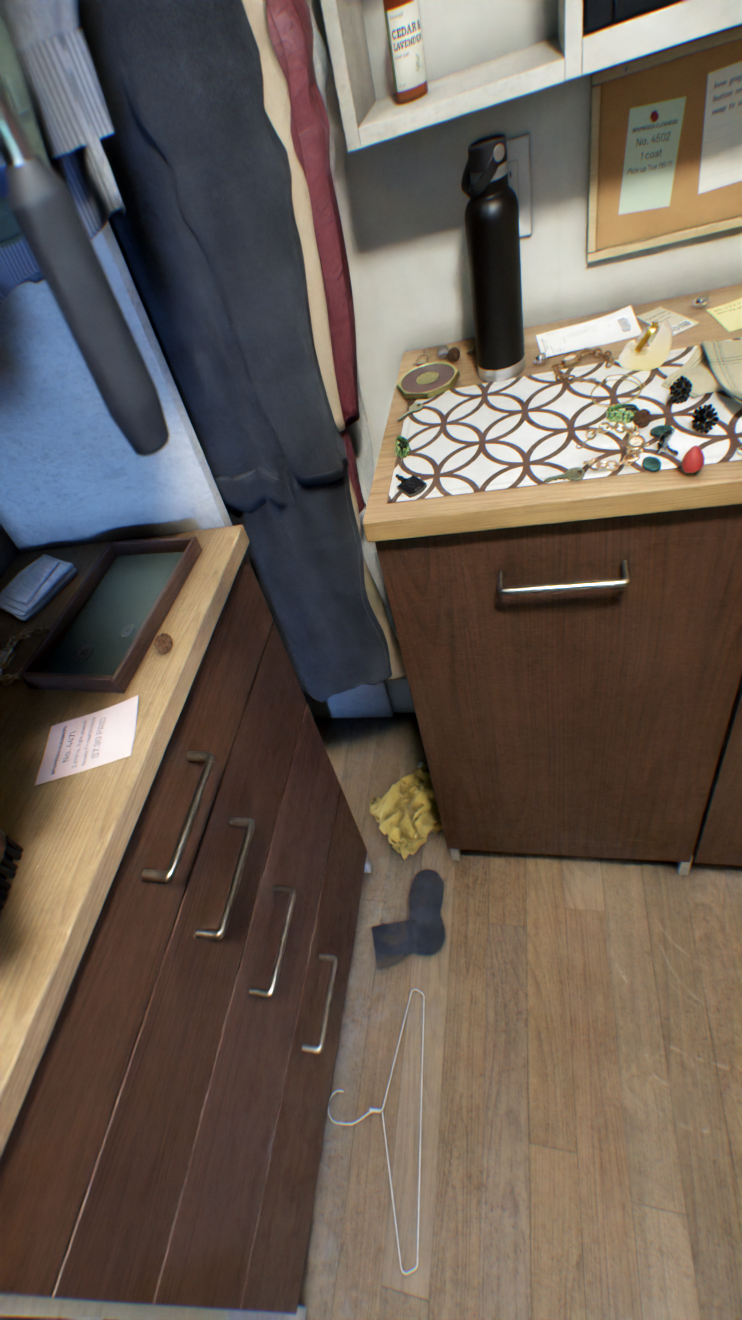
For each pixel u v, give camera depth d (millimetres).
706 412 702
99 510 862
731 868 1257
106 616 767
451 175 899
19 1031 459
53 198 268
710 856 1171
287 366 714
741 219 856
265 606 908
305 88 693
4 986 486
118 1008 570
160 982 633
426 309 1030
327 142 732
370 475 1136
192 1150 681
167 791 656
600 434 767
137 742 618
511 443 807
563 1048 1143
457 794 1201
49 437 794
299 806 1008
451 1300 976
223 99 559
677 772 1024
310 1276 1039
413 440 879
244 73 555
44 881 540
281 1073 907
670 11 640
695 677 876
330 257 802
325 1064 1083
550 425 809
